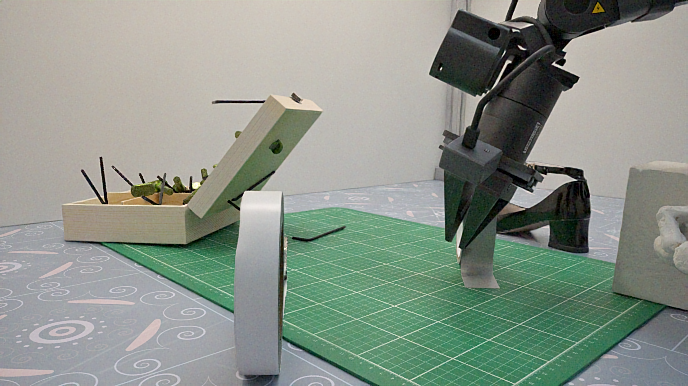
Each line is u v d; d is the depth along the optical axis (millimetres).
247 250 316
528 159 1404
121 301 501
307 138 1187
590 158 1288
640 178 522
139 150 928
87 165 871
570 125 1317
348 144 1278
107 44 870
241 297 310
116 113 893
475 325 457
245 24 1043
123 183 916
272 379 362
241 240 320
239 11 1031
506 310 494
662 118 1170
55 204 845
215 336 428
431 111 1486
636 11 498
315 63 1177
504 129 530
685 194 498
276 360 327
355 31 1249
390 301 510
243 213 333
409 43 1386
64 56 828
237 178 678
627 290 539
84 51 847
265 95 1096
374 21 1288
